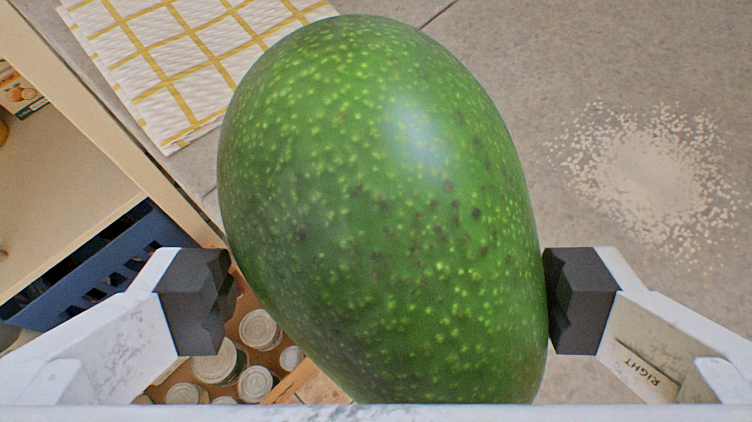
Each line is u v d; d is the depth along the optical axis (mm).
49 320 927
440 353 79
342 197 75
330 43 85
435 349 79
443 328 78
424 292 76
